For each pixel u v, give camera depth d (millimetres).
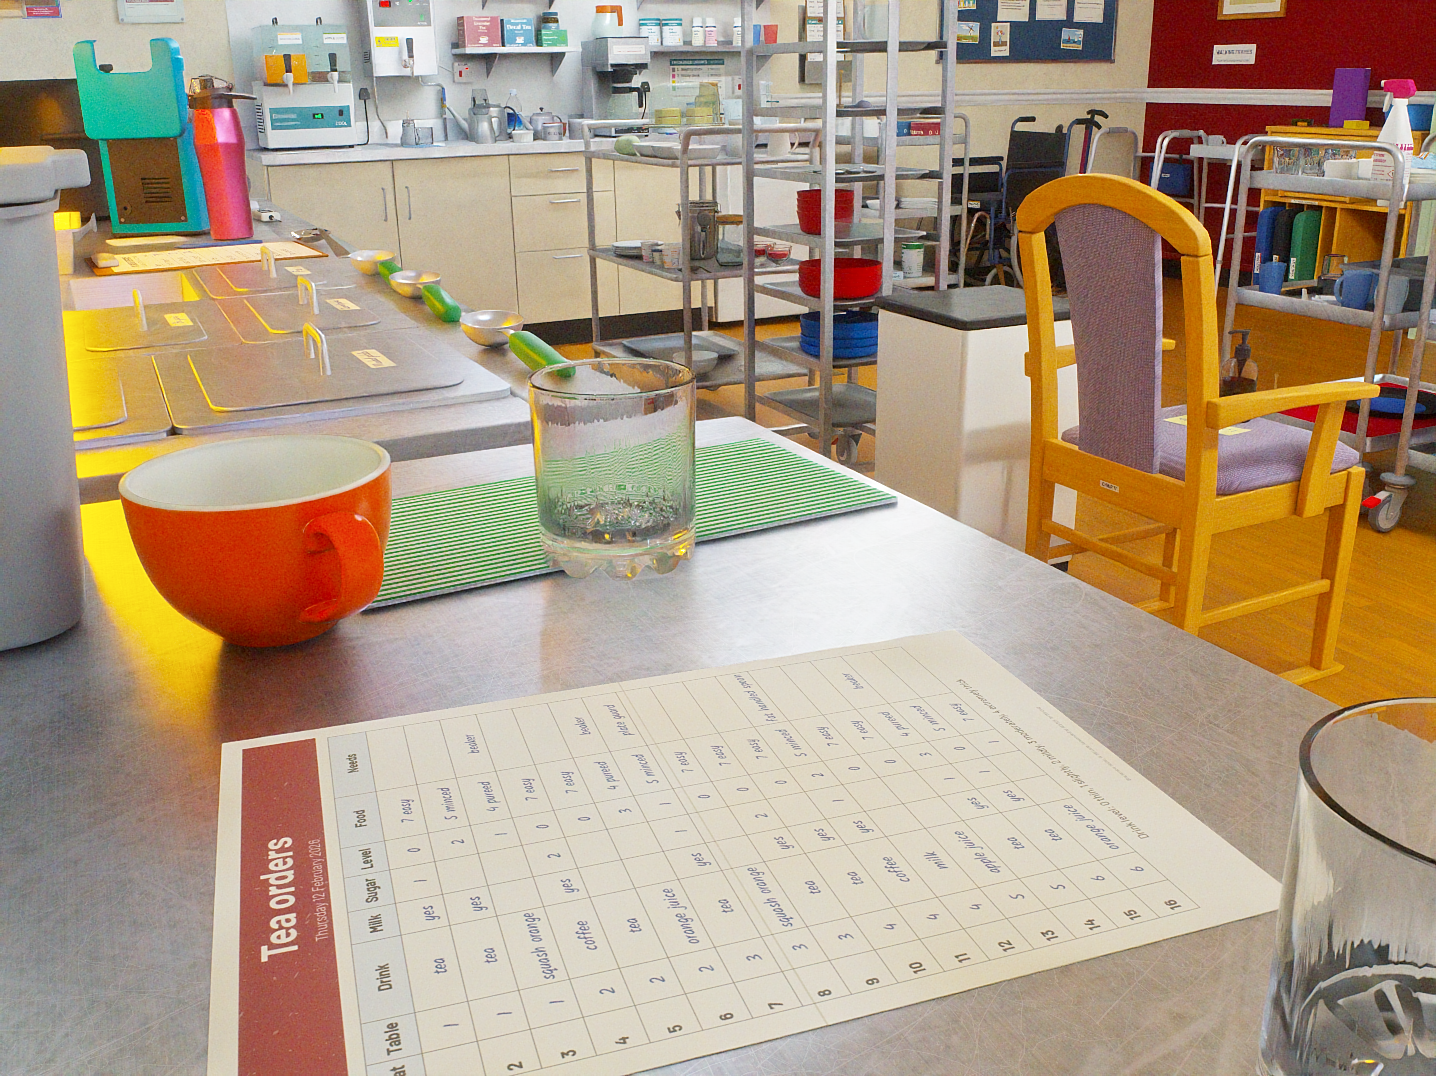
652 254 4333
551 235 5723
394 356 1185
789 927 362
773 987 338
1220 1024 322
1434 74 5967
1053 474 2594
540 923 366
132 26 5300
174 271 1823
